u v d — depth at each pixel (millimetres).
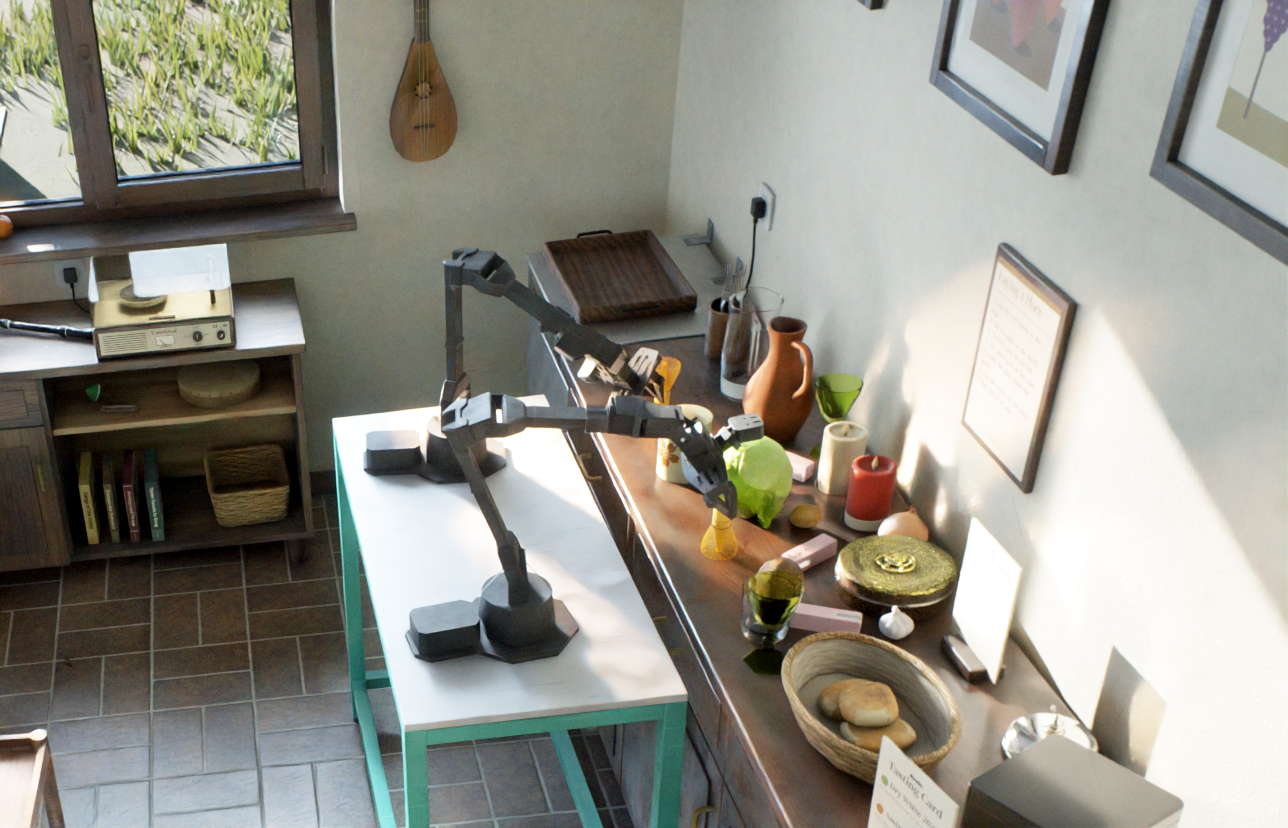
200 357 4206
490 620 2816
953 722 2420
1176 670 2278
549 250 4105
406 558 3091
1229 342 2098
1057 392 2512
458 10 4202
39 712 4181
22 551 4520
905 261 3006
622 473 3220
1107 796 2137
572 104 4356
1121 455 2356
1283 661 2056
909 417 3045
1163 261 2220
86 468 4579
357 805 3787
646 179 4486
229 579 4624
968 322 2779
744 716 2578
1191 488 2202
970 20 2678
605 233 4565
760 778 2484
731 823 2725
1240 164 2038
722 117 3988
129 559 4755
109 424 4373
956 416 2853
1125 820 2100
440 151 4348
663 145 4437
